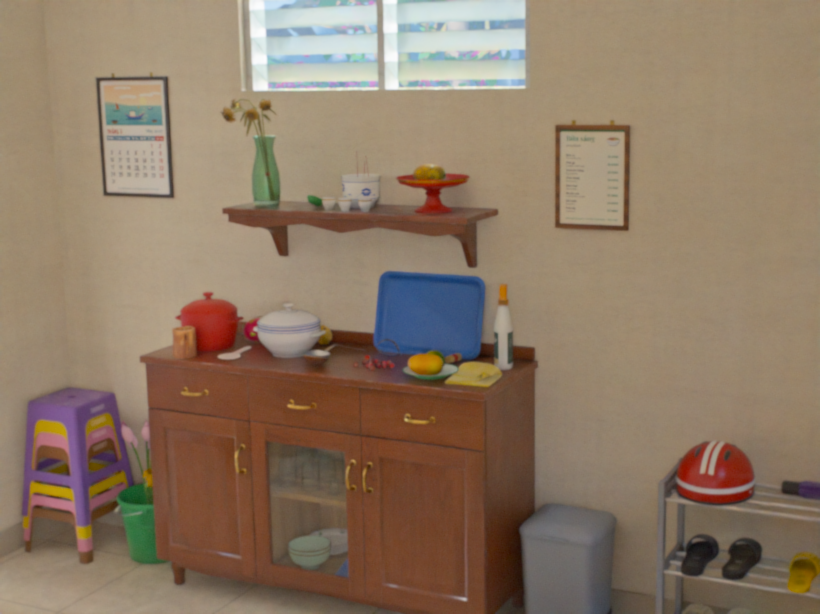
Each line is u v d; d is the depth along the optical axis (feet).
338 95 14.045
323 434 13.226
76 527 15.402
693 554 12.483
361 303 14.402
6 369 15.568
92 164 15.812
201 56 14.776
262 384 13.464
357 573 13.353
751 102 12.030
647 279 12.817
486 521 12.603
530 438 13.574
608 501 13.461
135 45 15.177
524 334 13.549
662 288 12.763
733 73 12.057
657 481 13.167
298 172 14.464
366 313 14.396
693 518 13.061
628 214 12.752
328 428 13.183
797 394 12.340
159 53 15.040
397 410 12.761
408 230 13.039
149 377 14.155
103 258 16.009
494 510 12.768
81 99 15.702
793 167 11.964
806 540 12.564
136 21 15.106
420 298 13.974
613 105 12.646
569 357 13.361
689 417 12.882
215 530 14.132
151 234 15.591
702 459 12.023
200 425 13.950
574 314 13.246
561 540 12.686
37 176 15.823
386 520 13.089
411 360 12.824
